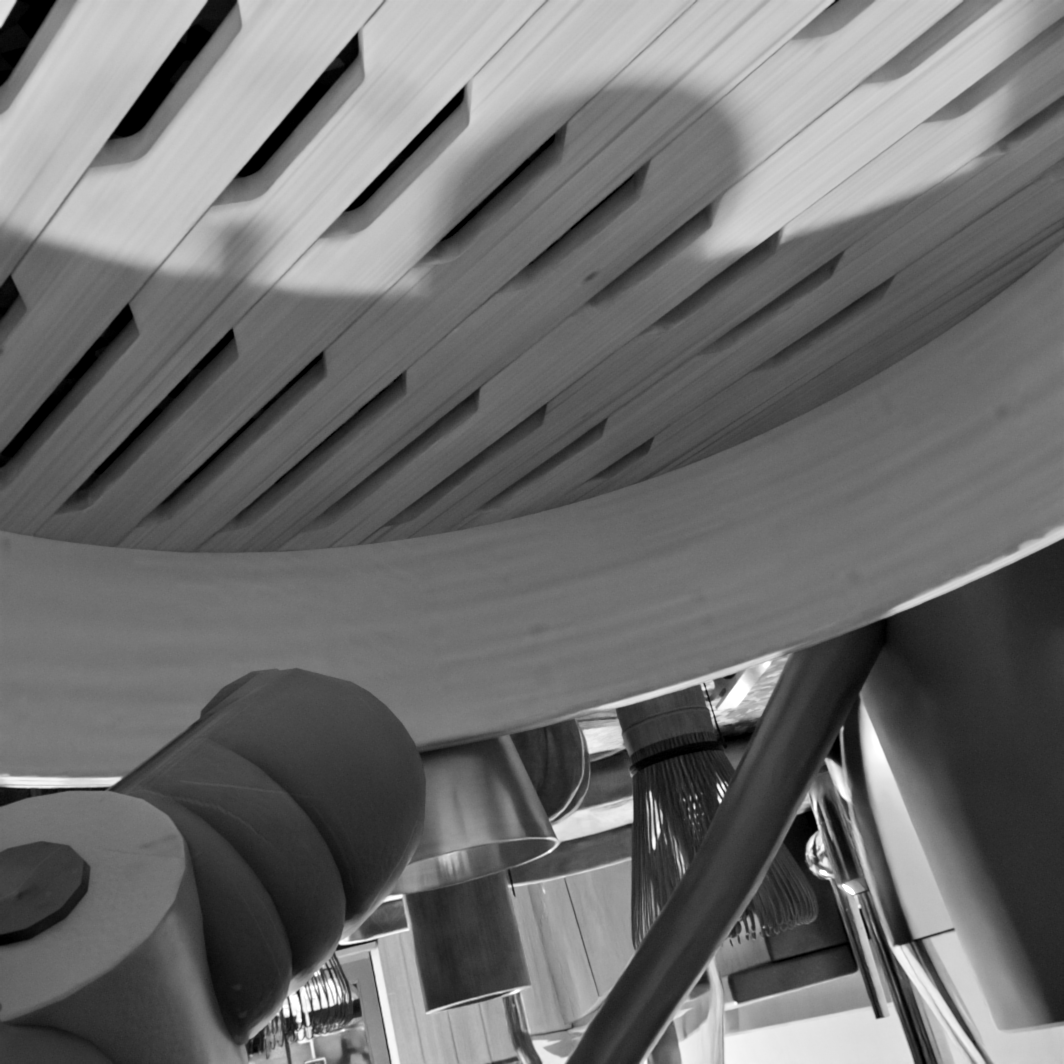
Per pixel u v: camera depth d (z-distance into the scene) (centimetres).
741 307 22.9
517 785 27.9
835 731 32.0
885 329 25.1
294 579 27.5
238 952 6.2
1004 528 24.5
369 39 15.1
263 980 6.4
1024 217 22.5
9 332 18.5
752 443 28.3
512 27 15.4
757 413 27.2
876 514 26.4
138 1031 5.7
